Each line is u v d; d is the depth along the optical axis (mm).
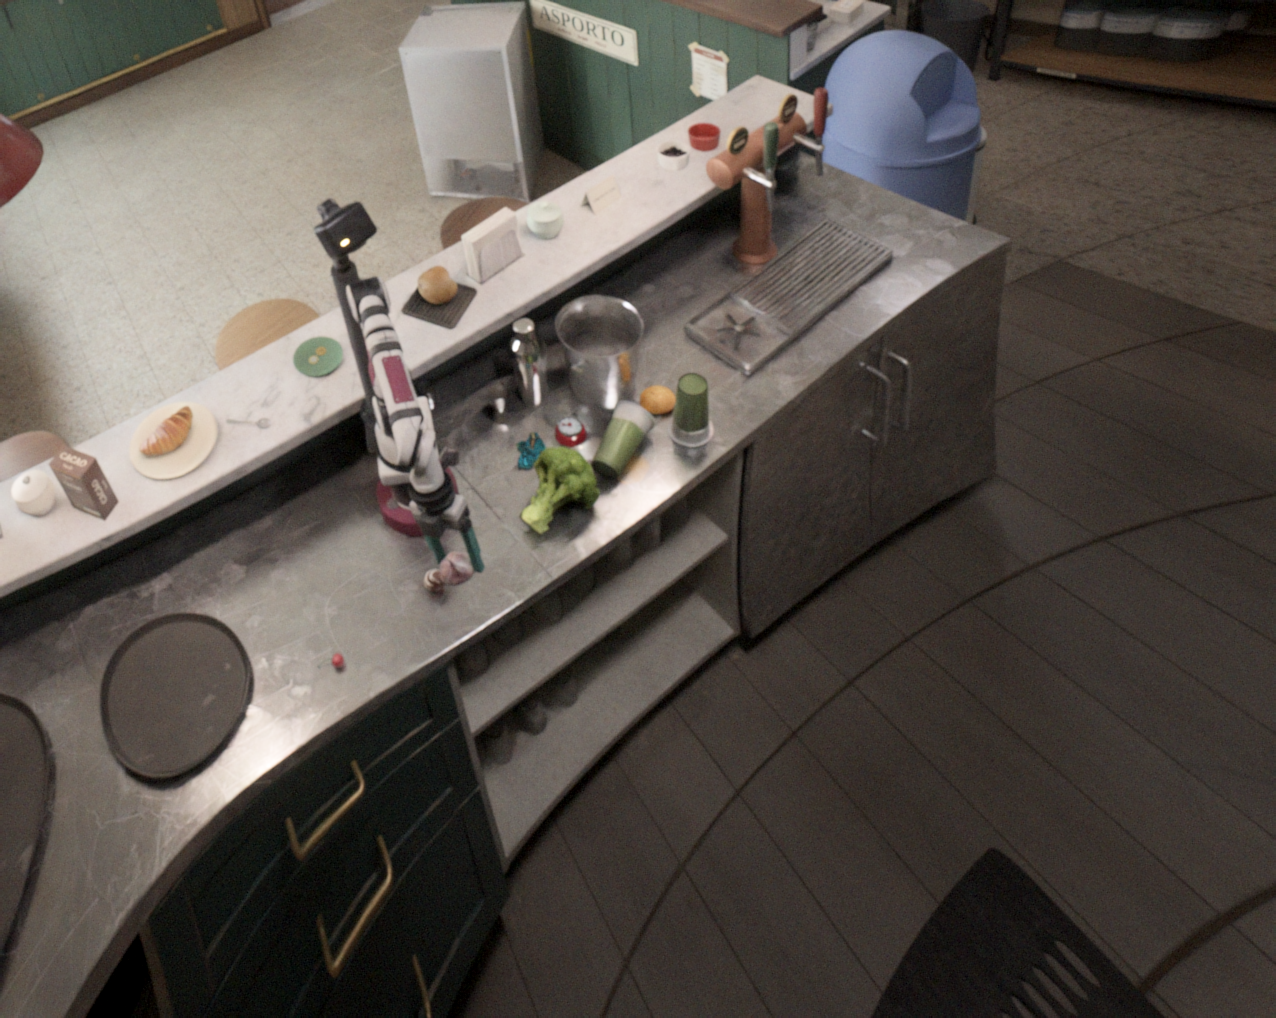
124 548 1742
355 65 5584
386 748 1417
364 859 1467
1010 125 3366
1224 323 2587
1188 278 2704
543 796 1755
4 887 1280
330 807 1382
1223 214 2902
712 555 1870
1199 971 1770
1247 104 3328
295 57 5948
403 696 1378
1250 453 2319
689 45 3037
